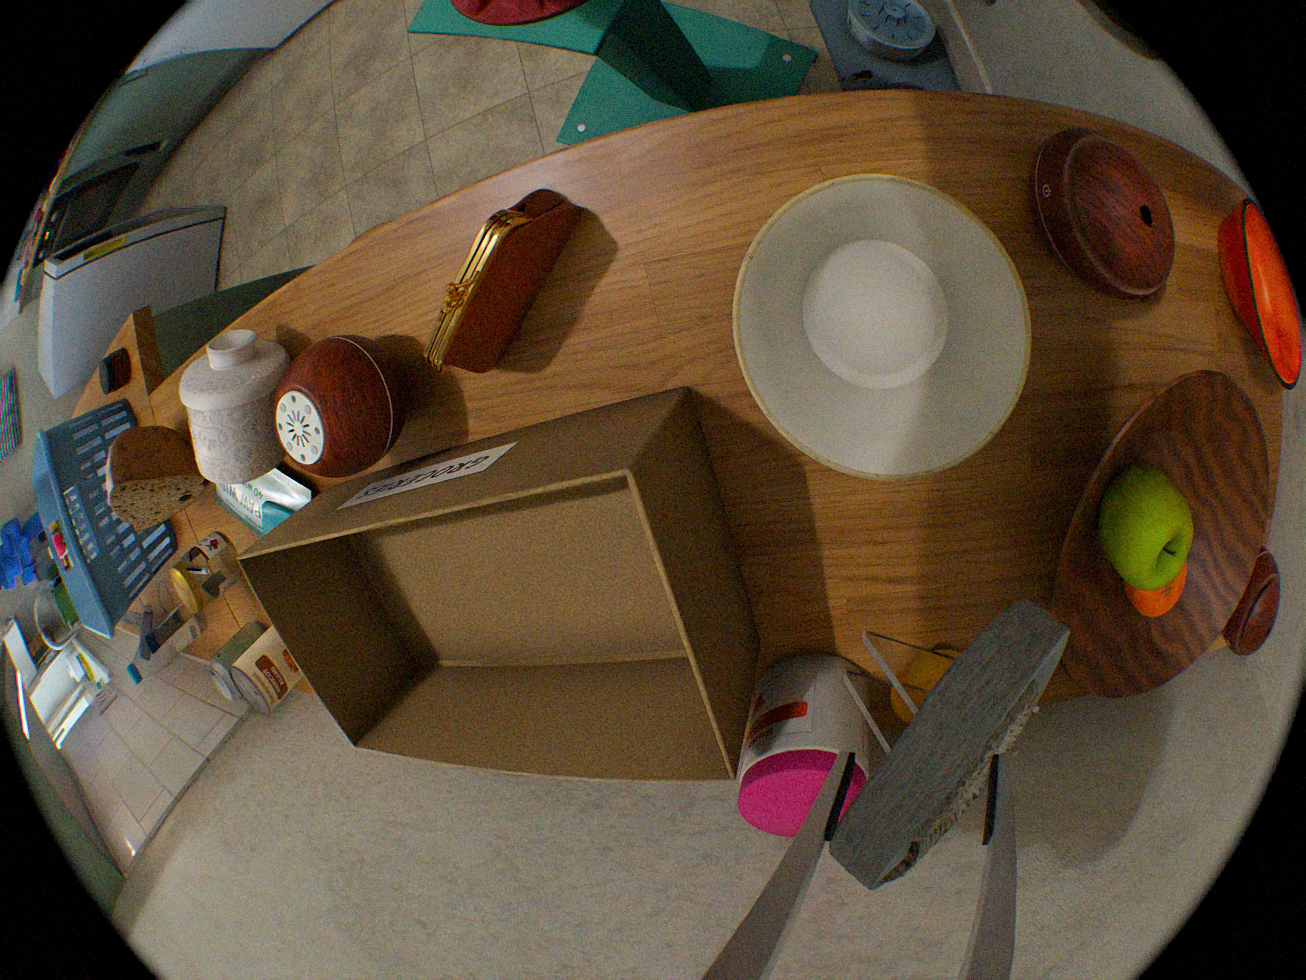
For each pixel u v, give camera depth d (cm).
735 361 33.3
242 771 52.0
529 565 43.5
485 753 38.6
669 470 28.1
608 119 102.9
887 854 12.9
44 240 65.1
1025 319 21.6
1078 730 34.1
